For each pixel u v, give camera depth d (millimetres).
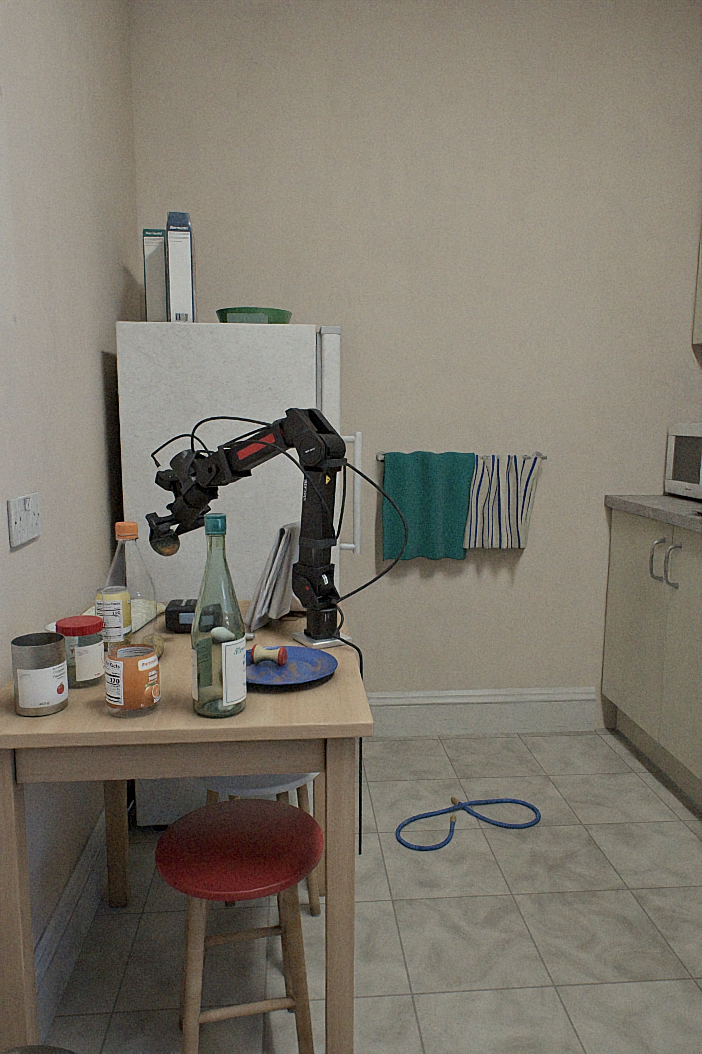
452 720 2824
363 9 2442
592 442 2727
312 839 1332
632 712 2601
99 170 1996
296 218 2523
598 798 2368
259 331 1947
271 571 1495
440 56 2483
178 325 1928
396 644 2783
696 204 2627
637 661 2559
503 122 2531
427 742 2765
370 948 1697
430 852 2069
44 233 1541
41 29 1540
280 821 1388
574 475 2740
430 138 2520
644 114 2566
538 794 2390
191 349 1939
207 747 1117
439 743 2757
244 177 2490
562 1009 1528
